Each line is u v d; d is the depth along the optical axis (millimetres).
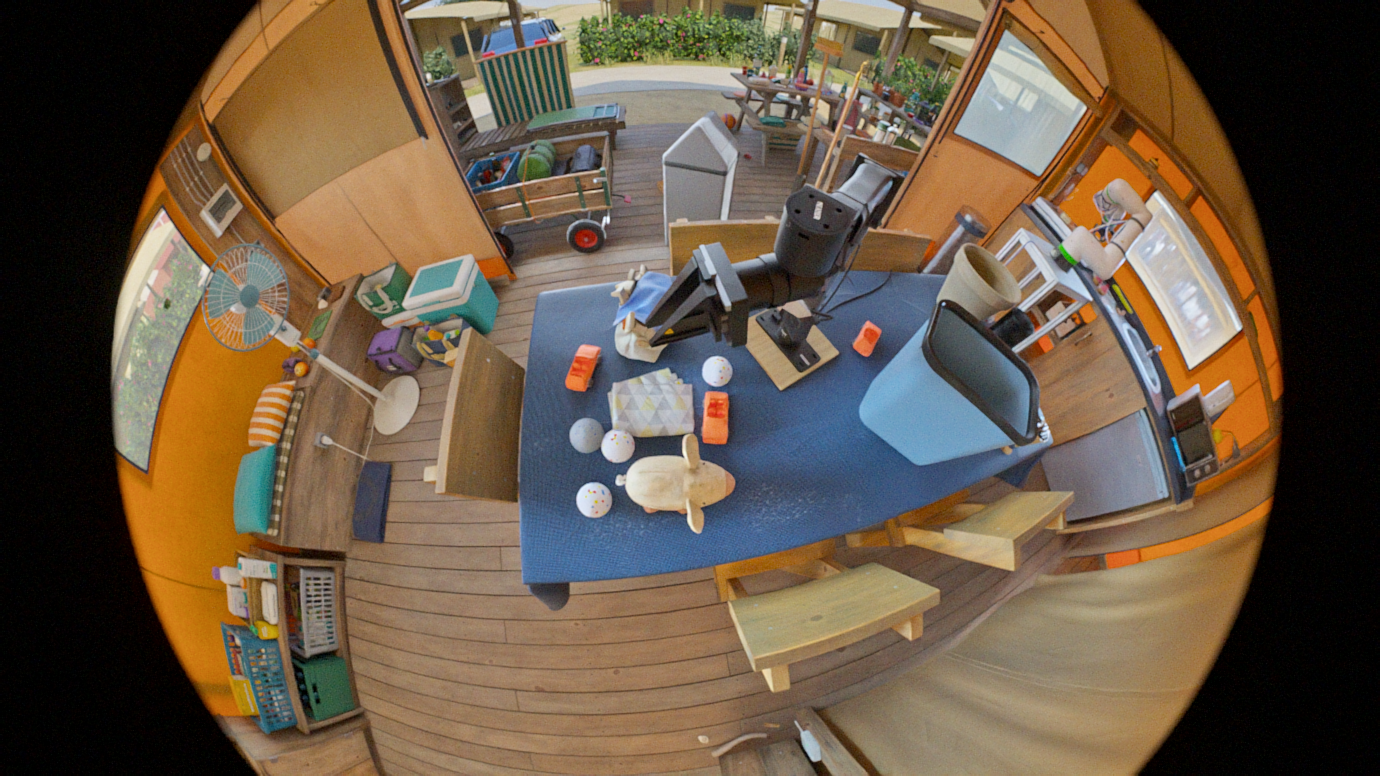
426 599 969
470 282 1370
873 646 1015
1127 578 470
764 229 831
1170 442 523
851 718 762
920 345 461
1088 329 1010
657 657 993
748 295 300
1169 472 487
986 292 649
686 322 327
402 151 869
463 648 902
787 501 583
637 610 1076
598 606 1070
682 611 1086
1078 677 324
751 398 679
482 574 1069
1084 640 452
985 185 1458
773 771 652
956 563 1174
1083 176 957
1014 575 1116
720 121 1378
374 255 1279
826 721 796
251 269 419
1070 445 1185
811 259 253
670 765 760
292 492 714
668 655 999
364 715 566
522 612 1021
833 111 2291
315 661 531
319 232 962
